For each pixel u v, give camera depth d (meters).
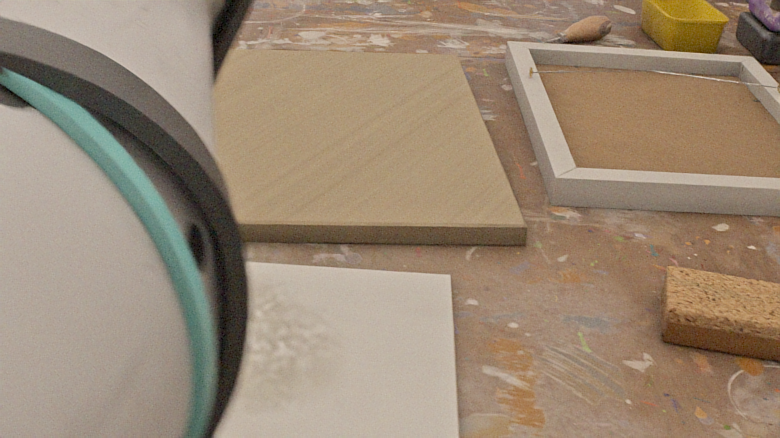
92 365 0.123
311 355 0.646
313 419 0.590
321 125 0.941
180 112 0.168
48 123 0.137
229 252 0.158
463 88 1.046
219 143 0.894
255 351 0.645
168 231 0.145
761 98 1.089
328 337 0.664
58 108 0.137
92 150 0.139
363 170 0.861
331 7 1.339
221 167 0.851
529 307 0.720
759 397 0.638
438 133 0.939
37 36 0.145
